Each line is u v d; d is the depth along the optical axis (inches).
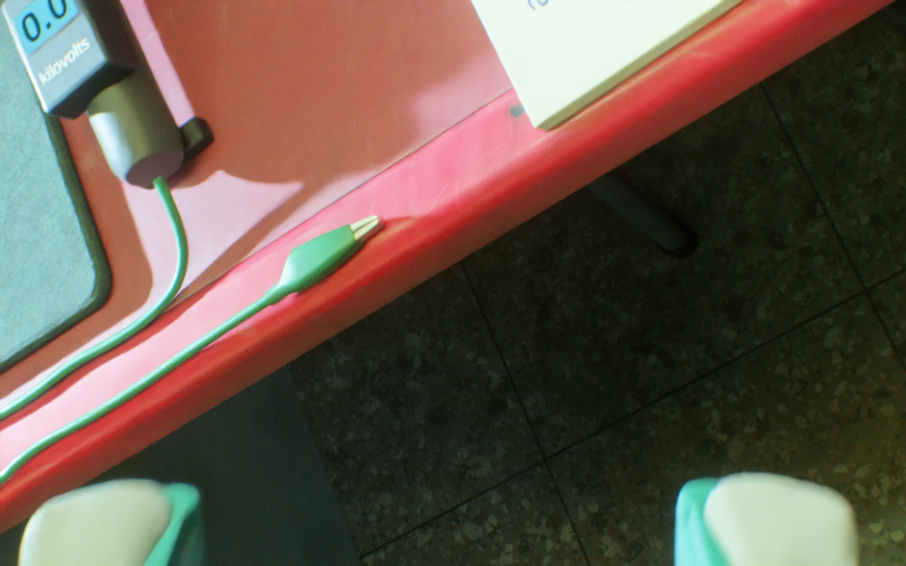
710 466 53.68
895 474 50.78
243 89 24.64
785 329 52.94
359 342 60.73
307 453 60.36
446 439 58.53
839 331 52.08
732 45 21.05
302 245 23.45
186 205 24.93
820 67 53.29
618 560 54.89
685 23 20.87
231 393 25.63
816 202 52.88
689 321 54.55
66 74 23.99
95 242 25.45
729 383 53.66
